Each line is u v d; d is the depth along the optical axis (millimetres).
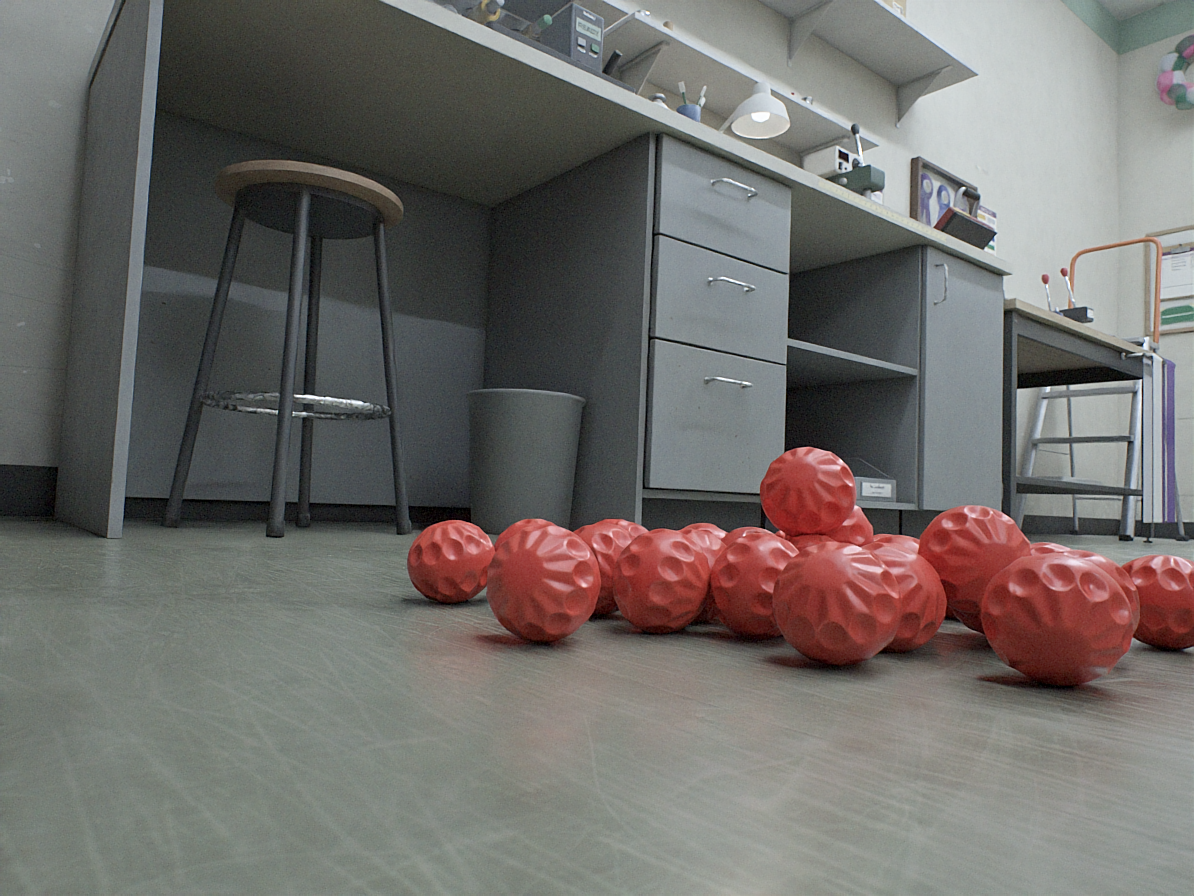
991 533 475
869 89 3420
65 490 1500
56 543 992
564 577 435
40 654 371
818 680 387
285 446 1308
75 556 839
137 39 1215
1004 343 2737
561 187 1989
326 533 1467
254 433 1844
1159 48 4959
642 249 1737
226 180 1404
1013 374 2717
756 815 214
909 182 3595
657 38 2388
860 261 2555
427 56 1485
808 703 340
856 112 3358
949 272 2465
